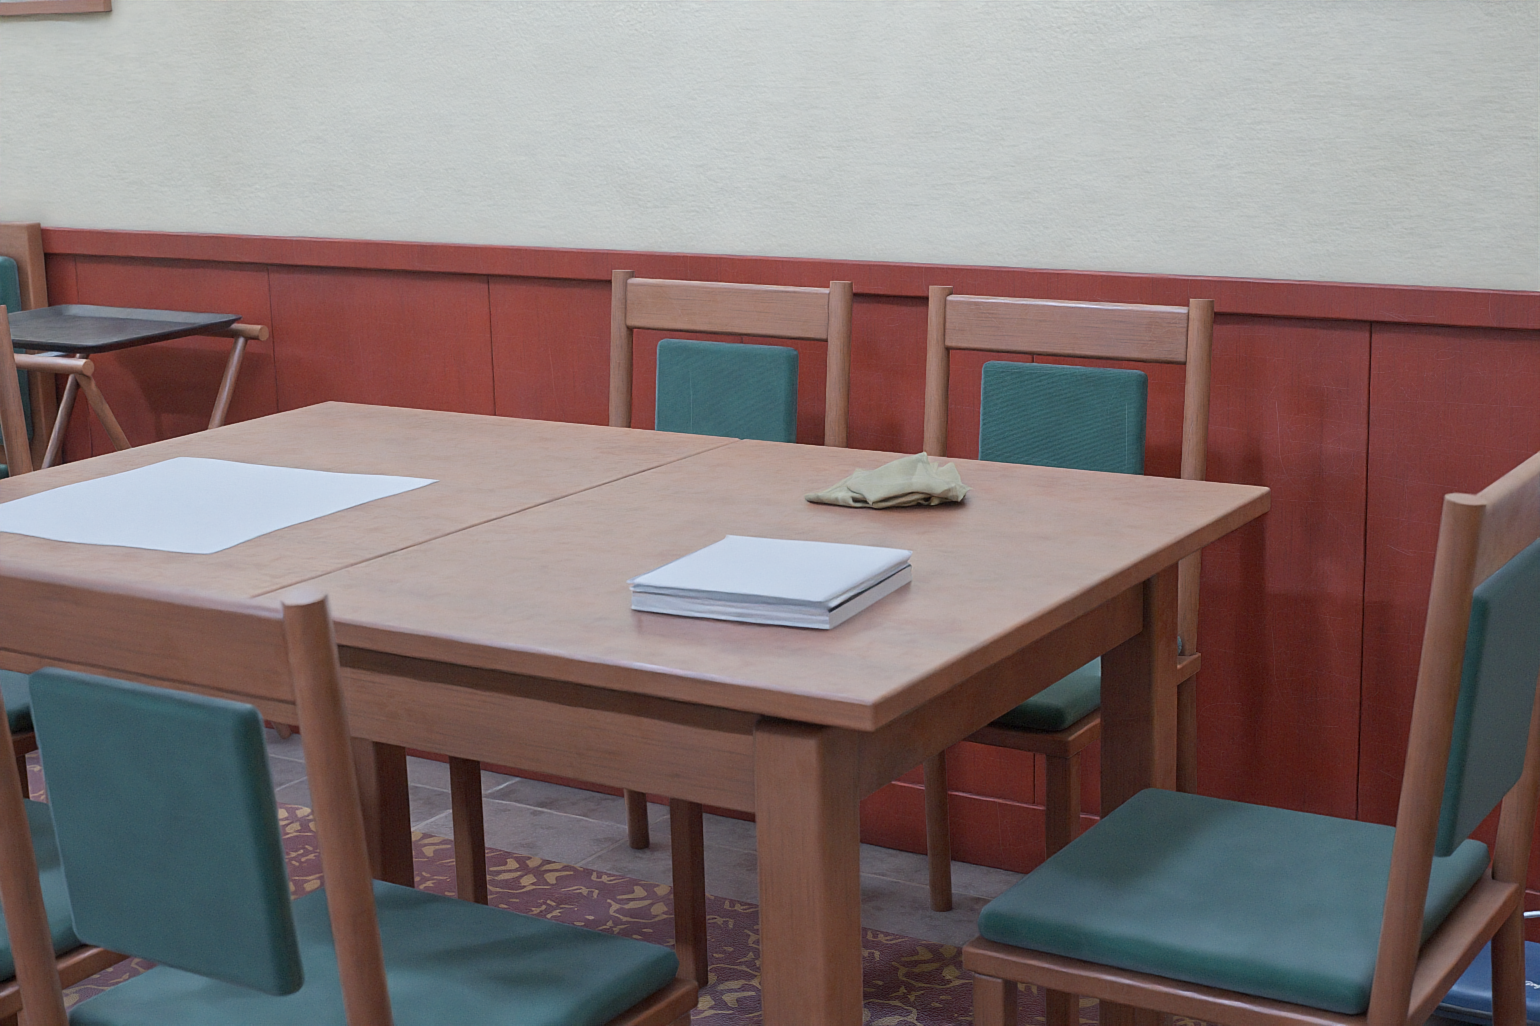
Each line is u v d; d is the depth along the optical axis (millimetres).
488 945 2125
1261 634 3270
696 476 2773
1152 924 2129
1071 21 3238
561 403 3842
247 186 4116
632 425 3774
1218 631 3304
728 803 2084
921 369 3473
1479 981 2957
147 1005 2014
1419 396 3084
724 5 3528
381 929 2167
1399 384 3095
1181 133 3186
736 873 3576
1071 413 3139
